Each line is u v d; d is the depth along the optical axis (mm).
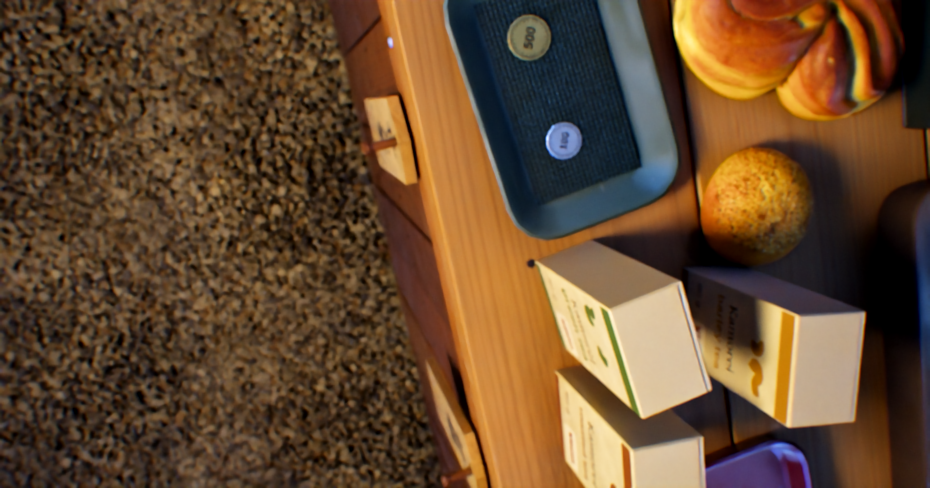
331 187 1318
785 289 457
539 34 469
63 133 1231
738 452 535
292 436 1392
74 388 1306
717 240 502
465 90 474
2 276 1254
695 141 508
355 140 1315
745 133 513
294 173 1308
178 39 1232
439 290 730
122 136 1247
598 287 416
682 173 510
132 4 1215
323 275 1349
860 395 568
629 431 419
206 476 1374
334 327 1369
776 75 469
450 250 491
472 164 483
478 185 486
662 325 388
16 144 1225
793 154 523
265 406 1378
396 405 1433
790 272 539
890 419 567
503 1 463
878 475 585
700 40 459
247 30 1251
